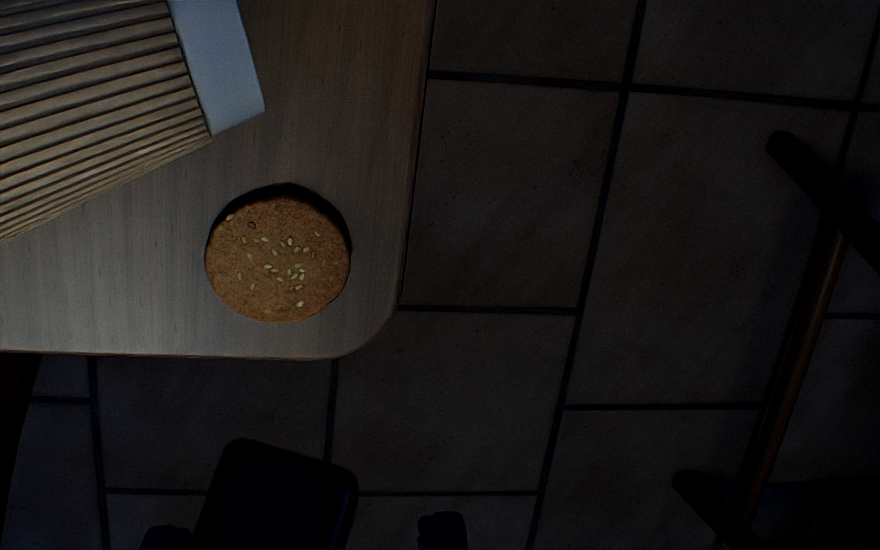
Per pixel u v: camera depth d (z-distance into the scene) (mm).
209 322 400
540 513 1501
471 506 1474
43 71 258
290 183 377
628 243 1301
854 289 1386
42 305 386
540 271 1302
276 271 388
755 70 1210
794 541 1369
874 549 1374
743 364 1420
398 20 354
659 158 1250
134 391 1306
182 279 389
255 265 386
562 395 1403
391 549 1494
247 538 148
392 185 383
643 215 1284
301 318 400
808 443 1511
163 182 370
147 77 269
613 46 1173
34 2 255
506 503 1481
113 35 261
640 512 1527
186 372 1303
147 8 263
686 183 1271
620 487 1497
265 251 384
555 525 1515
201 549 147
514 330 1339
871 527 1627
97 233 376
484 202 1246
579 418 1423
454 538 265
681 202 1283
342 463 1405
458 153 1211
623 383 1405
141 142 281
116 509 1394
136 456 1355
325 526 150
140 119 275
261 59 353
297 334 408
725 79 1211
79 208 370
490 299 1312
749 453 1505
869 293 1393
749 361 1419
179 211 376
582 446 1449
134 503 1393
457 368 1355
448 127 1193
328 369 1329
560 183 1247
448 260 1277
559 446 1443
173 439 1350
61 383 1286
